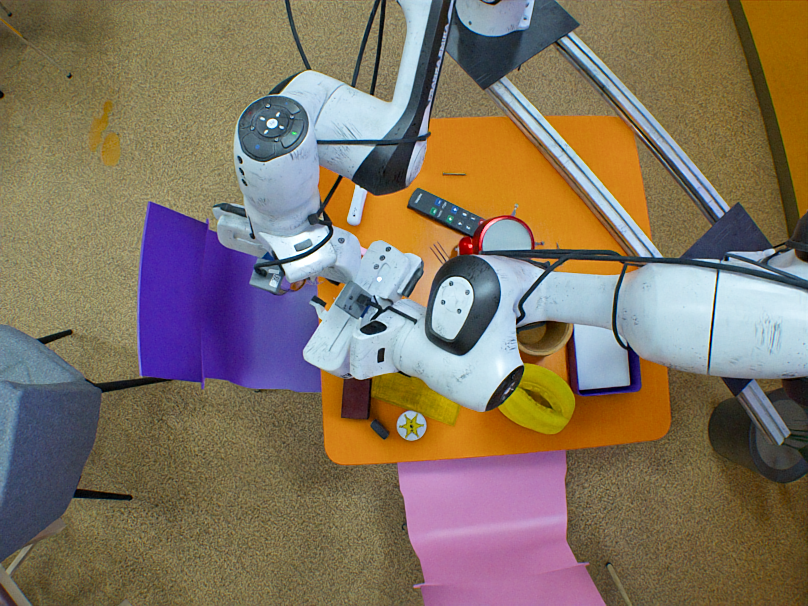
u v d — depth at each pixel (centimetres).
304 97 49.2
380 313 61.1
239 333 127.7
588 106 184.6
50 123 185.3
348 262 65.1
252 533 164.6
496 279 54.8
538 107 184.5
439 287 56.9
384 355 62.7
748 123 184.3
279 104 46.6
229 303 126.2
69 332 171.5
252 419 169.7
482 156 104.1
